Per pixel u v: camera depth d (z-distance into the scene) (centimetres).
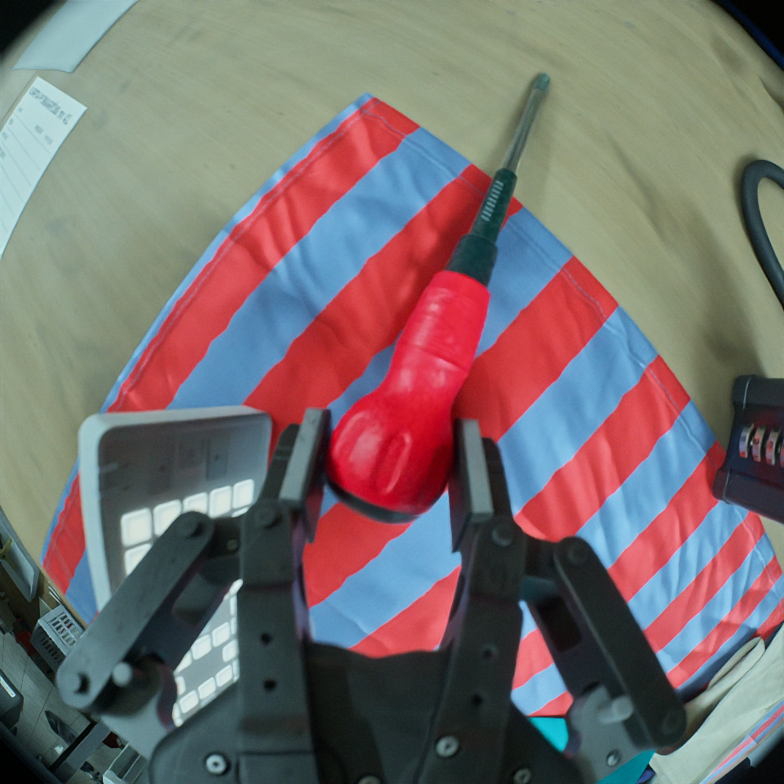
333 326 13.3
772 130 10.3
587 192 12.2
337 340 13.3
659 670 5.2
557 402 13.0
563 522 13.2
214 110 13.1
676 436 12.6
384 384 11.1
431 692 5.5
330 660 6.0
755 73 9.8
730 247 11.7
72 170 13.9
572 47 11.4
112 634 5.3
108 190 13.8
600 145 11.9
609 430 12.9
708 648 13.1
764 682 11.4
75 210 14.1
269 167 13.1
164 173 13.5
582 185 12.2
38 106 13.8
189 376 14.0
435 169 12.5
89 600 15.9
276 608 6.1
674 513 12.8
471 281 10.6
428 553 13.7
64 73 13.5
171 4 12.5
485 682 5.2
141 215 13.7
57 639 85.3
